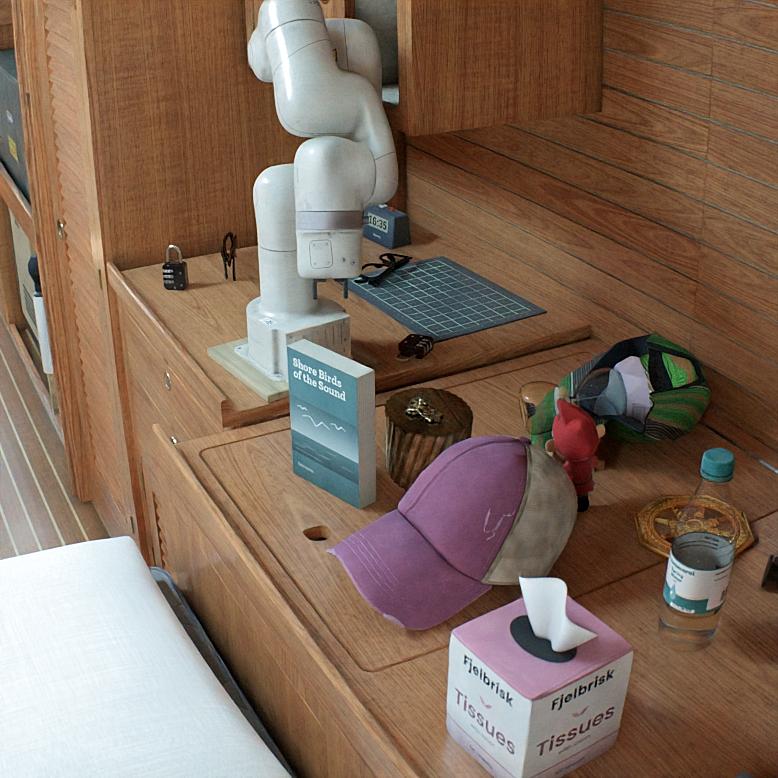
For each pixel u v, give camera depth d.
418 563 1.098
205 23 1.912
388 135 1.302
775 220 1.307
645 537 1.207
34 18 2.230
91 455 2.555
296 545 1.242
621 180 1.584
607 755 0.906
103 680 1.070
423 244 2.078
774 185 1.297
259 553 1.230
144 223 1.996
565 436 1.213
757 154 1.313
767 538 1.195
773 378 1.362
